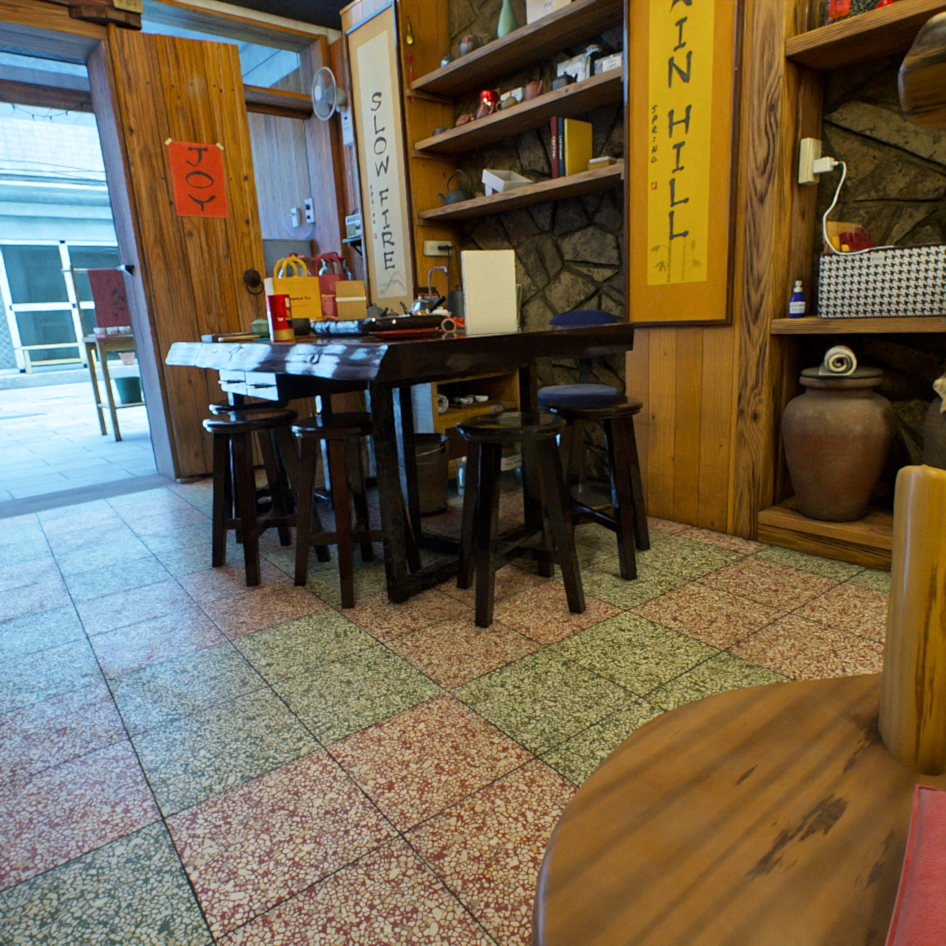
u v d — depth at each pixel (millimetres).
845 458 2014
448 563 2117
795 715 583
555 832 470
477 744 1315
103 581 2281
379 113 3414
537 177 3112
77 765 1320
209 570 2327
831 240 1954
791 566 2083
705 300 2272
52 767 1318
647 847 451
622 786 509
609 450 2024
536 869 1016
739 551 2229
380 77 3350
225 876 1035
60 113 4891
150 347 3515
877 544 2002
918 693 508
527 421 1809
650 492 2615
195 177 3416
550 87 2958
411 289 3503
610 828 469
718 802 488
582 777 1207
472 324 1849
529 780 1207
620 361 2953
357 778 1238
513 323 1903
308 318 2807
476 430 1729
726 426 2316
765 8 1955
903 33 1819
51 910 992
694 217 2244
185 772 1281
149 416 3791
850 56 1976
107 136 3358
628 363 2574
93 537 2774
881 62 2014
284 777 1252
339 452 1920
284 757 1309
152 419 3757
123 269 3472
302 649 1733
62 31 3039
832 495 2079
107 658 1744
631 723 1354
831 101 2135
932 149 1966
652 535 2426
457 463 3236
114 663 1716
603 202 2861
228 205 3523
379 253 3656
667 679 1503
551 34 2678
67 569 2416
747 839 453
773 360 2183
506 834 1086
